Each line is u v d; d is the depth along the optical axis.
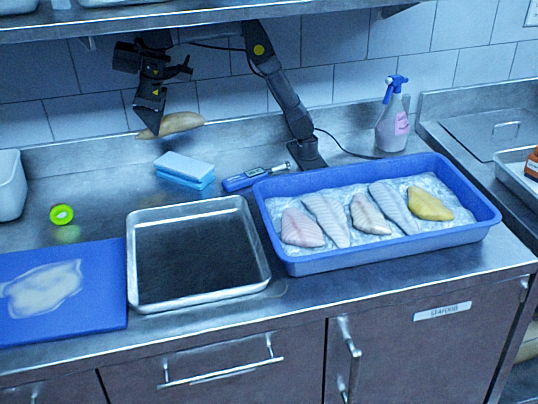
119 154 1.509
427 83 1.659
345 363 1.235
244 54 1.453
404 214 1.251
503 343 1.362
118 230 1.293
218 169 1.507
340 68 1.552
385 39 1.534
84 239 1.268
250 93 1.526
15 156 1.393
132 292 1.094
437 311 1.206
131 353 1.016
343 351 1.205
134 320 1.060
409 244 1.160
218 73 1.466
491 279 1.171
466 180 1.304
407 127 1.533
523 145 1.454
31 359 0.989
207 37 1.274
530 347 1.715
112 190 1.433
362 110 1.630
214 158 1.556
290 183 1.344
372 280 1.137
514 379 1.712
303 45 1.481
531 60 1.709
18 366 0.977
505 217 1.343
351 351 1.153
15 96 1.363
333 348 1.189
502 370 1.495
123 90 1.426
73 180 1.476
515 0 1.567
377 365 1.274
